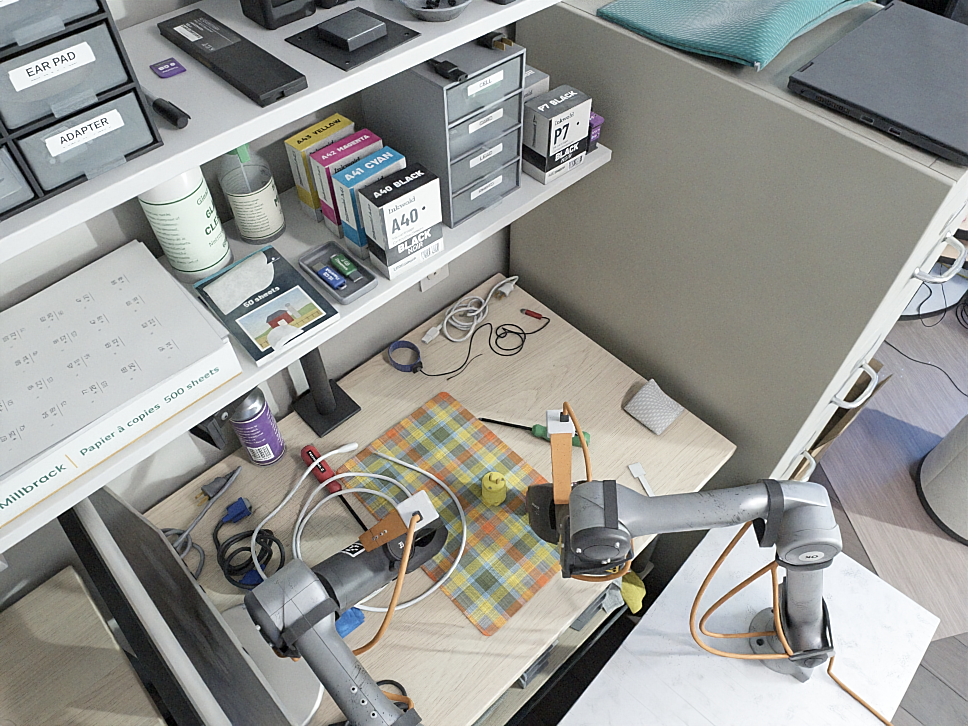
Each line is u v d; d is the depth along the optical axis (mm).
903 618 1085
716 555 1160
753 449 1195
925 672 1615
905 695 1583
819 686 1022
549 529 963
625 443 1181
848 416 1642
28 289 771
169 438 711
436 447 1176
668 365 1245
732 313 1054
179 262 805
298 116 596
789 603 915
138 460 697
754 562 1151
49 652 958
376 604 1007
